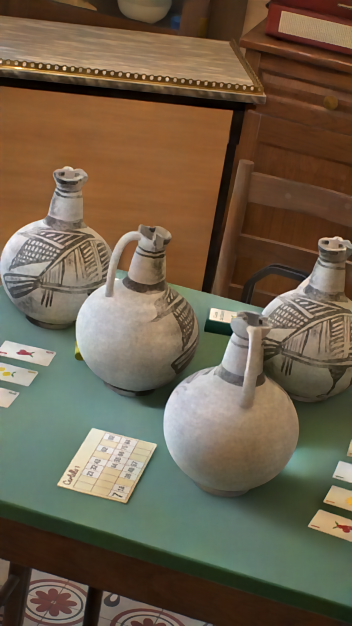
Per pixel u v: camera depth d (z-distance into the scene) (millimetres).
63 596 3193
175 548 2035
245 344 2091
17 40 3360
